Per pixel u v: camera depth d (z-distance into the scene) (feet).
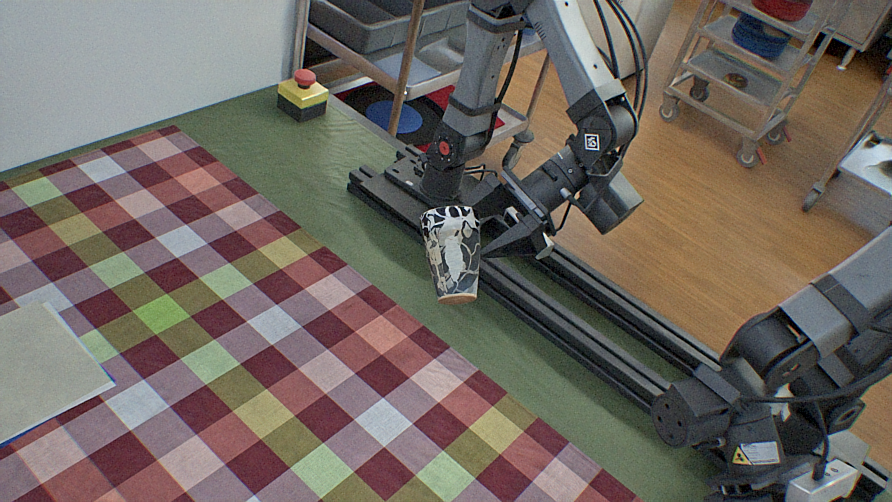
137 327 3.291
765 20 9.748
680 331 3.854
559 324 3.698
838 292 2.544
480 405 3.383
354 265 3.890
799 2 10.056
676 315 7.890
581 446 3.337
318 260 3.855
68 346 3.126
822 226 9.899
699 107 10.700
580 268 4.083
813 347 2.519
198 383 3.144
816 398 2.448
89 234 3.642
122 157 4.126
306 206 4.159
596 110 3.237
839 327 2.503
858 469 3.337
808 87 13.407
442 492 3.012
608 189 3.358
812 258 9.271
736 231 9.349
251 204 4.067
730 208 9.726
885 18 13.793
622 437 3.425
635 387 3.539
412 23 6.117
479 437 3.251
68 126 3.992
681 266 8.553
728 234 9.259
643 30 11.220
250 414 3.088
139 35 4.012
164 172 4.108
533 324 3.805
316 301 3.640
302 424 3.107
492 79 3.687
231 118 4.631
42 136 3.905
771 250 9.203
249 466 2.913
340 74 10.113
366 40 6.843
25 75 3.643
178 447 2.906
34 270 3.401
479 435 3.259
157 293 3.459
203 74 4.507
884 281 2.497
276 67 4.951
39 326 3.168
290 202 4.155
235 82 4.745
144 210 3.851
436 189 4.112
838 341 2.558
